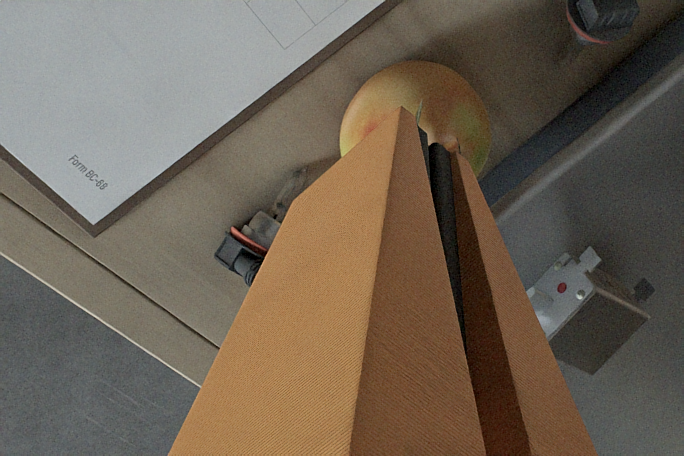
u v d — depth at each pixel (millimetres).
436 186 116
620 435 855
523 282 736
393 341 85
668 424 868
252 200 692
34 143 619
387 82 646
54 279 675
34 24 584
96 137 629
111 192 651
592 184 711
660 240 758
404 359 85
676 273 781
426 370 86
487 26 683
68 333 1962
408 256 97
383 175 107
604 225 734
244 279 671
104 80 613
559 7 693
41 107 609
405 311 90
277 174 688
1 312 1895
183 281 707
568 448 94
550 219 715
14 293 1884
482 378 98
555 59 712
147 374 2068
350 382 79
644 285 755
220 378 101
